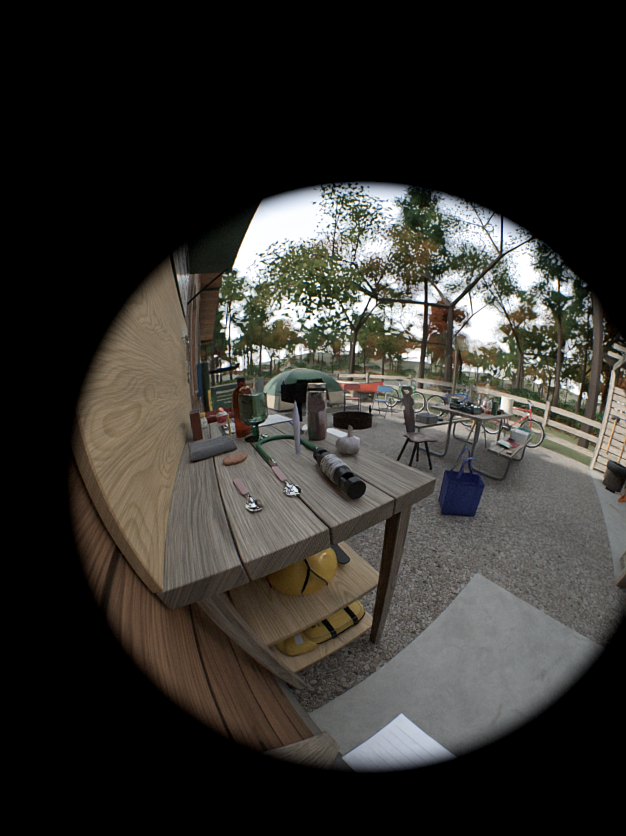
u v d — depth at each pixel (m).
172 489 0.344
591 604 0.745
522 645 0.689
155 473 0.252
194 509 0.302
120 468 0.132
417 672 0.677
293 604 0.536
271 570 0.253
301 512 0.323
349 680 0.649
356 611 0.777
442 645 0.792
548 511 1.789
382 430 4.233
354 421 4.122
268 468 0.460
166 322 0.328
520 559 1.258
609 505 1.807
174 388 0.507
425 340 11.703
